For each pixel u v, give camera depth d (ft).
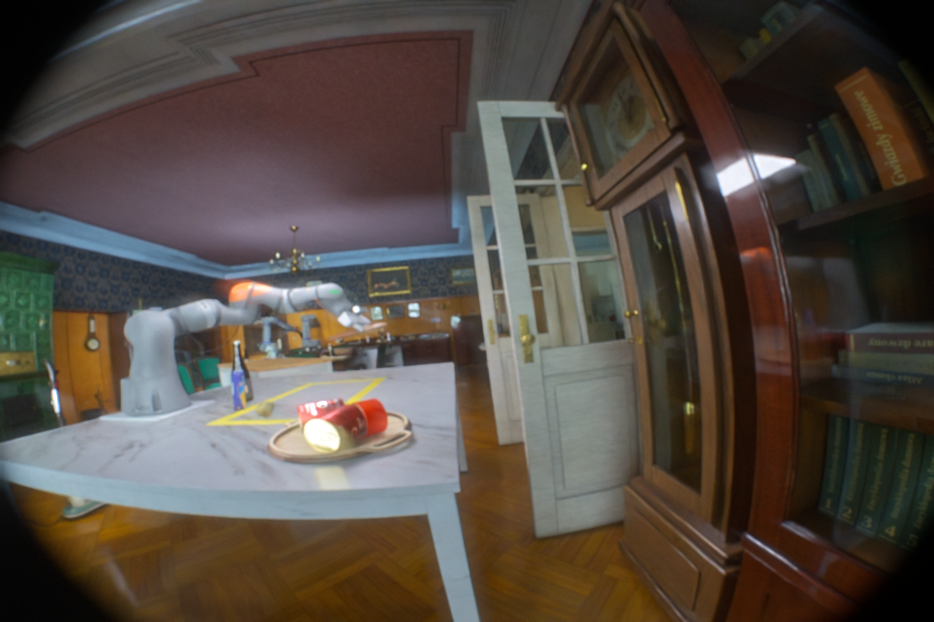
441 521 1.390
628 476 3.849
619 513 3.757
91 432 1.940
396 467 1.574
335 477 1.458
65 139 4.214
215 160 7.130
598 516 3.729
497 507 4.588
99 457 1.442
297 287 20.632
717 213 1.892
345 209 12.389
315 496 1.312
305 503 1.332
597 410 3.859
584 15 3.811
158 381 2.807
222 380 8.593
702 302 1.972
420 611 2.459
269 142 6.952
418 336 20.381
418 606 2.535
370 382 4.564
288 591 2.630
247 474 1.453
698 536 1.900
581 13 3.852
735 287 1.858
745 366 1.822
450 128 7.653
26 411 5.389
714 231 1.877
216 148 6.618
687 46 1.194
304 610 2.356
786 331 1.086
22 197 5.299
